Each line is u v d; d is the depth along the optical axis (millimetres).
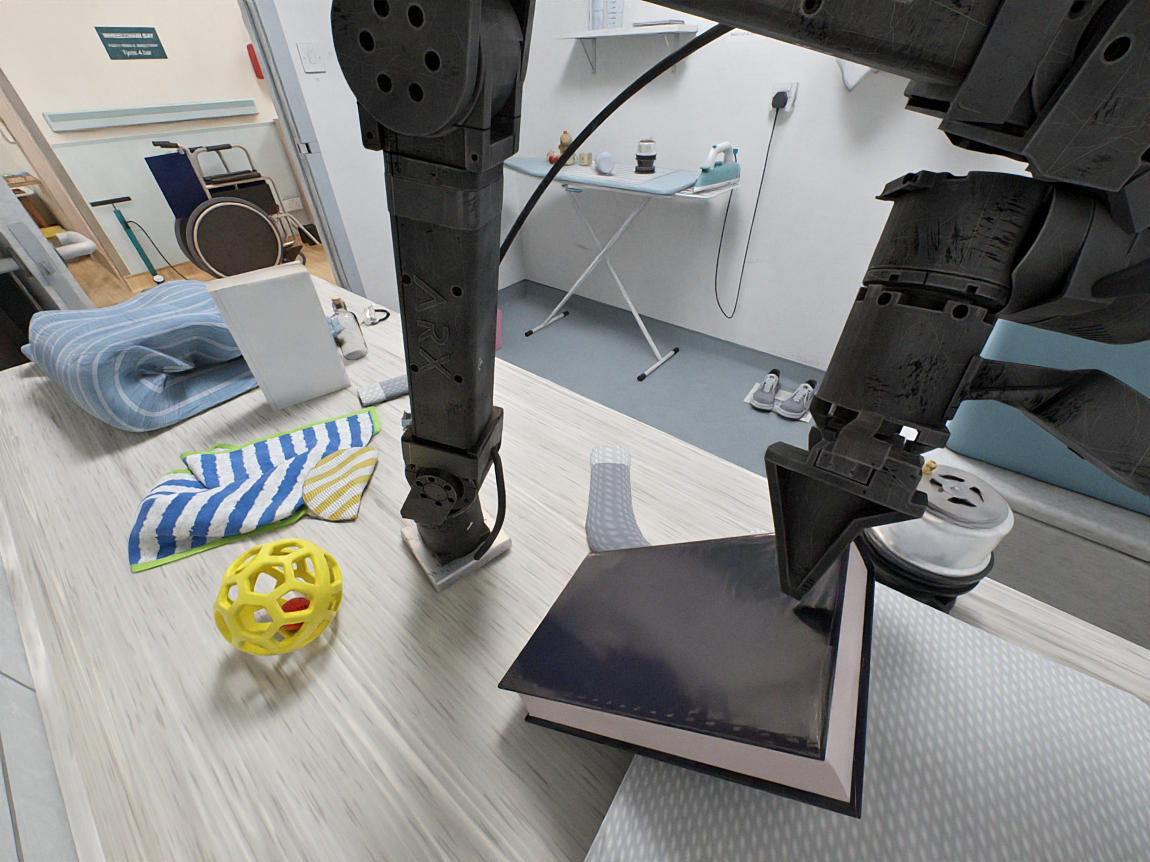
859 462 169
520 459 553
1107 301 182
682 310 2458
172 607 413
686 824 232
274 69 1695
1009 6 146
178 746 328
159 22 3007
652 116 2062
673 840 227
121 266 3320
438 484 346
